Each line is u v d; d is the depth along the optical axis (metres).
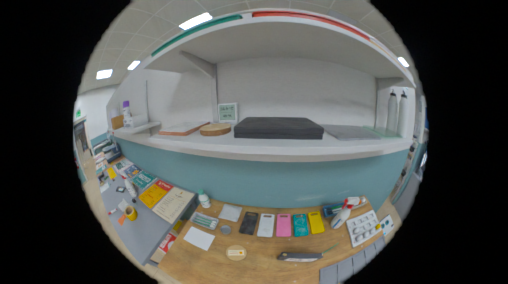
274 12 0.145
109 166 0.617
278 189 0.536
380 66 0.144
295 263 0.205
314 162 0.459
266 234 0.395
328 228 0.343
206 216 0.489
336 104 0.371
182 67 0.358
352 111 0.359
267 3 0.821
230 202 0.637
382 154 0.352
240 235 0.402
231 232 0.418
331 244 0.237
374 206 0.453
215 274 0.156
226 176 0.571
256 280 0.139
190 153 0.577
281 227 0.427
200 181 0.630
